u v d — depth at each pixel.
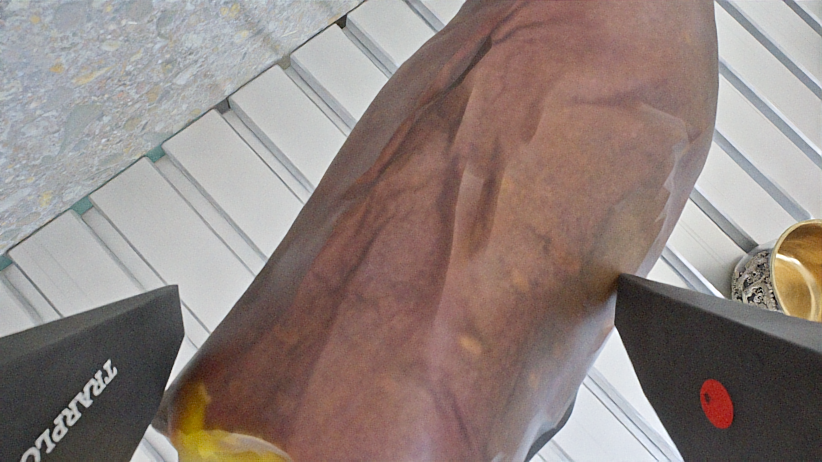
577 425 0.284
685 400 0.085
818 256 0.316
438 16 0.338
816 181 0.351
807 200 0.346
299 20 0.295
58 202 0.262
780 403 0.068
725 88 0.358
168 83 0.254
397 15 0.332
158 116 0.268
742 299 0.306
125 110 0.246
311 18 0.302
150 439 0.261
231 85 0.295
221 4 0.239
